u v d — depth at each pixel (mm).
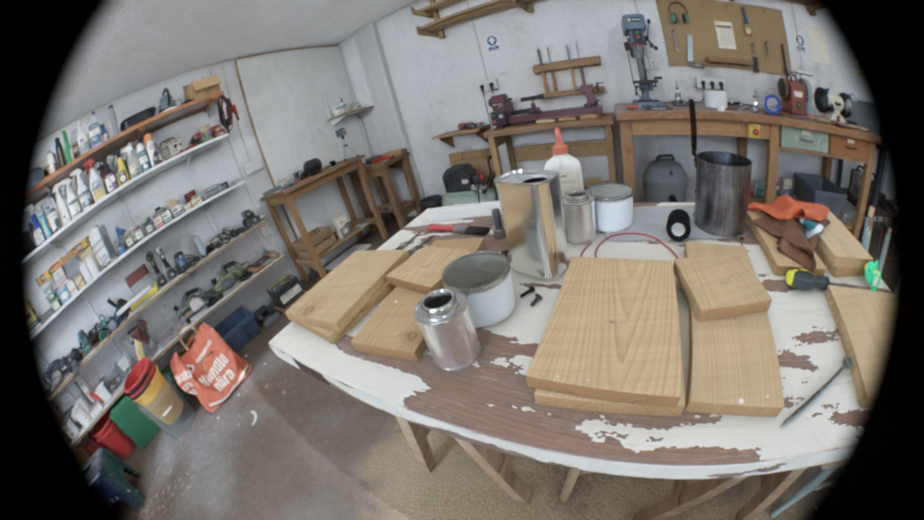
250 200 2140
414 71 2522
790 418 146
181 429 1116
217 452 996
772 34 944
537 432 271
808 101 853
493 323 433
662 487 609
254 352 1737
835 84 751
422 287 507
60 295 613
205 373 1338
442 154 2875
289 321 2002
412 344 410
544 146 2312
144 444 934
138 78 970
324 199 2754
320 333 488
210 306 1658
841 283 212
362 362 425
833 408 116
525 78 2153
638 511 575
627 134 1487
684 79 1577
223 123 1782
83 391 713
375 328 460
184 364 1233
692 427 211
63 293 635
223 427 1152
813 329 208
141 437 936
